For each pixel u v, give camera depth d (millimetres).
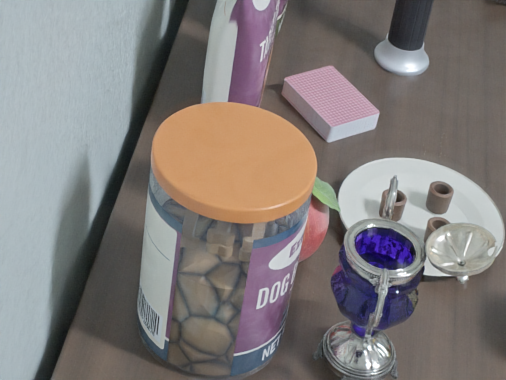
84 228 1090
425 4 1298
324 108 1241
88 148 1033
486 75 1362
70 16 860
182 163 893
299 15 1405
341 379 973
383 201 1131
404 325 1048
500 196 1201
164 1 1333
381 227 946
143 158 1172
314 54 1348
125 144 1244
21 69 747
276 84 1294
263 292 922
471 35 1422
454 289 1090
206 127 929
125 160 1266
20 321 888
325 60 1342
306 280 1074
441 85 1335
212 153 906
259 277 909
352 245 923
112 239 1080
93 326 999
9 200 781
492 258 904
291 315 1039
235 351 951
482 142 1265
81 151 1003
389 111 1285
